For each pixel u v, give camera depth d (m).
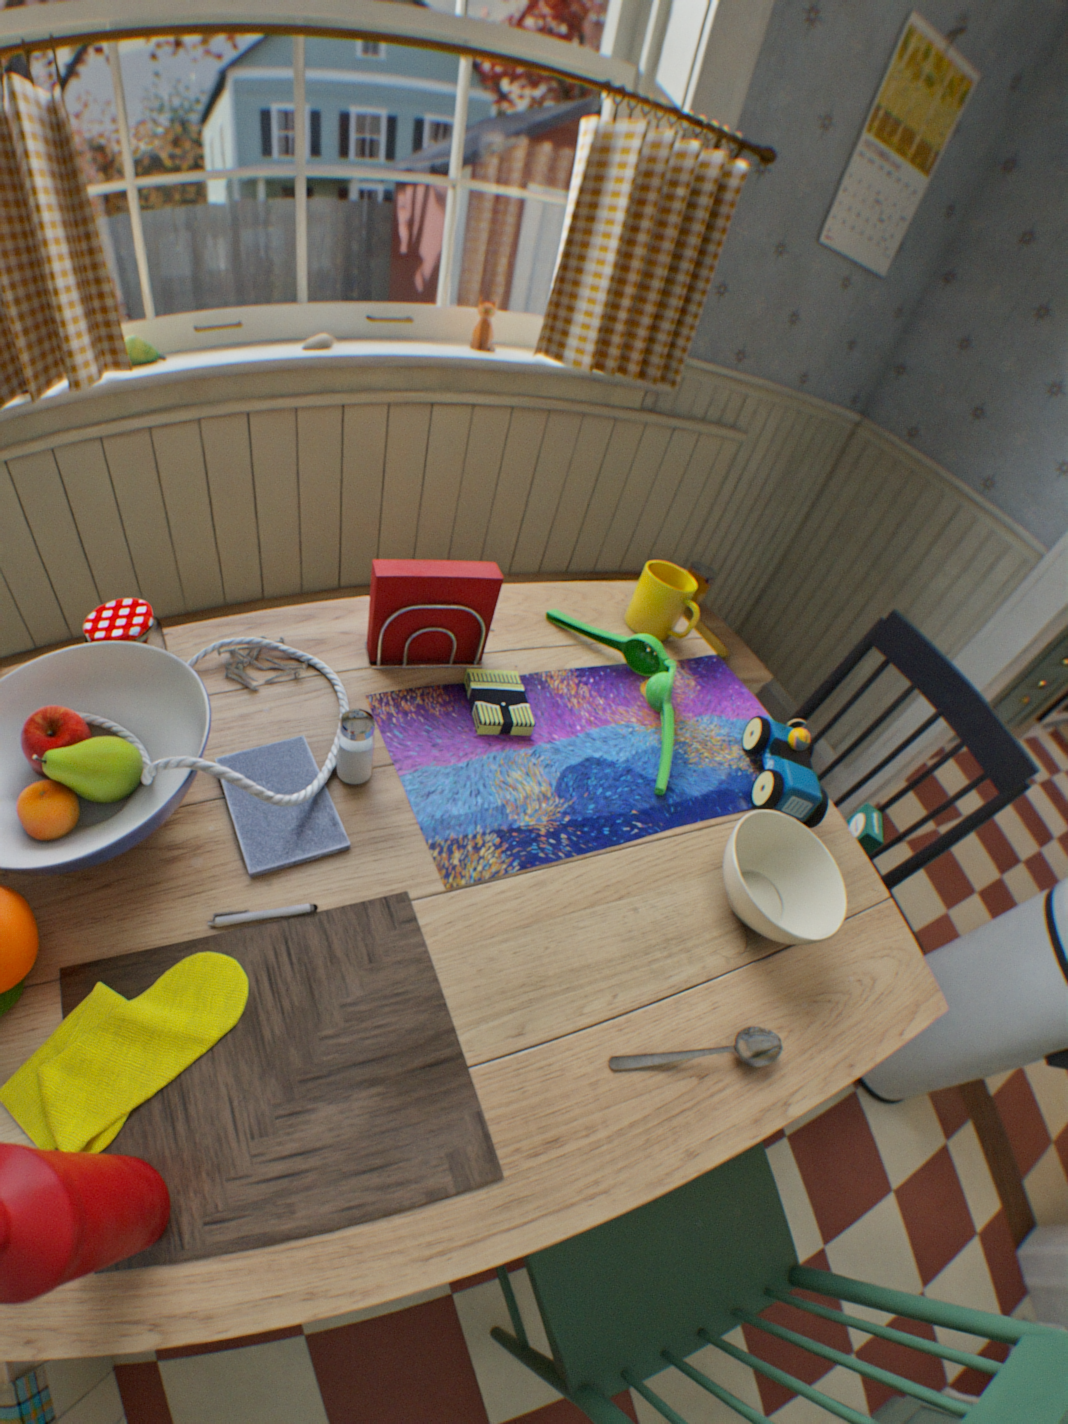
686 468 1.052
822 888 0.464
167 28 0.252
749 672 1.149
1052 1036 0.589
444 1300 0.921
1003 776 0.535
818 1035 0.434
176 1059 0.430
